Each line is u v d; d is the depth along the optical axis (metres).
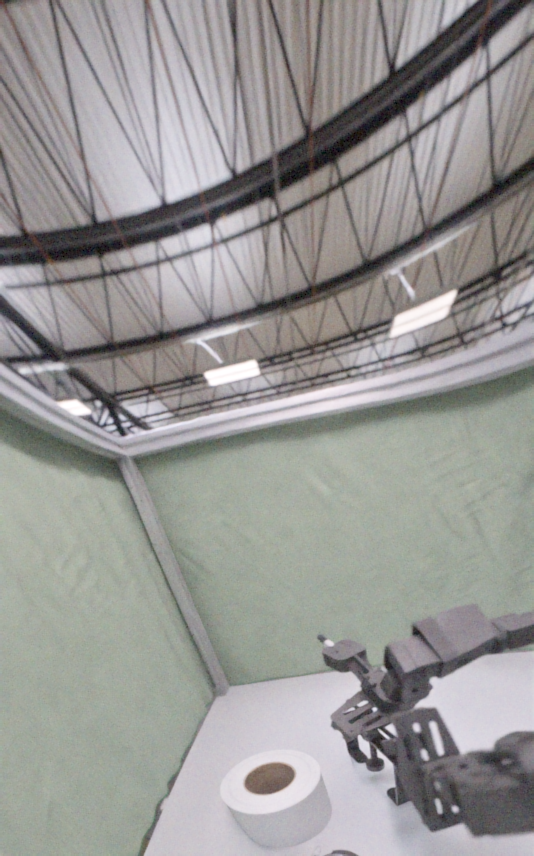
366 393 0.517
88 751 0.496
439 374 0.504
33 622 0.398
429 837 0.525
